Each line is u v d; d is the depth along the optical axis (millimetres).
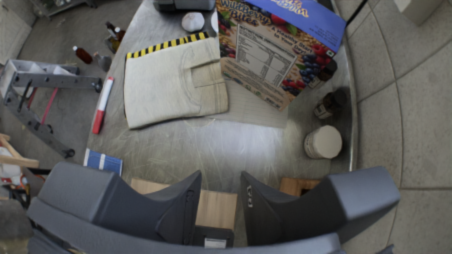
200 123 329
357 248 162
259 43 199
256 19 166
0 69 1723
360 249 154
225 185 300
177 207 68
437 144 79
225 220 268
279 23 151
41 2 1518
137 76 333
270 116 325
